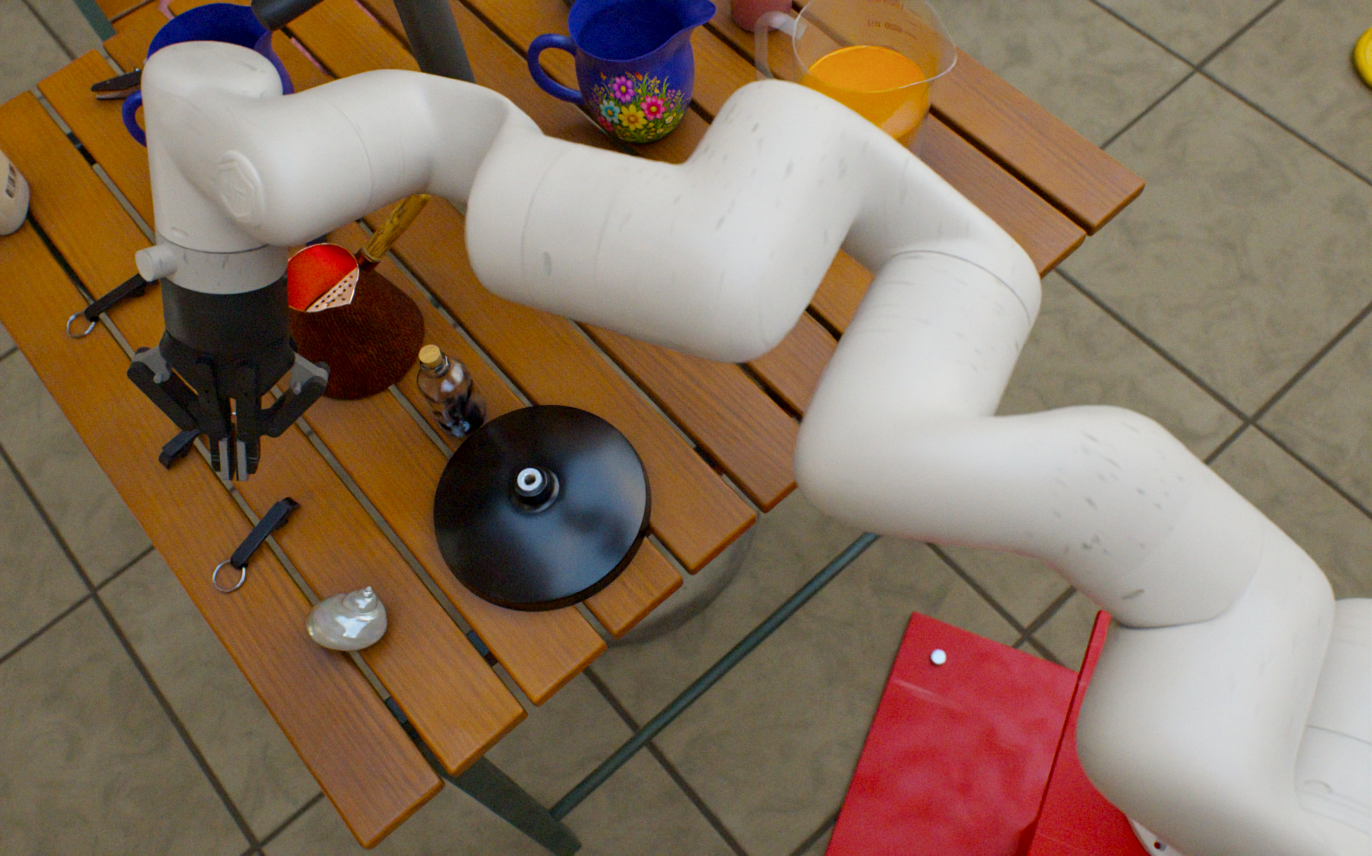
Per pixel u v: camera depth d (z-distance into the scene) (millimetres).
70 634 1677
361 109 657
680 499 897
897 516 537
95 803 1565
